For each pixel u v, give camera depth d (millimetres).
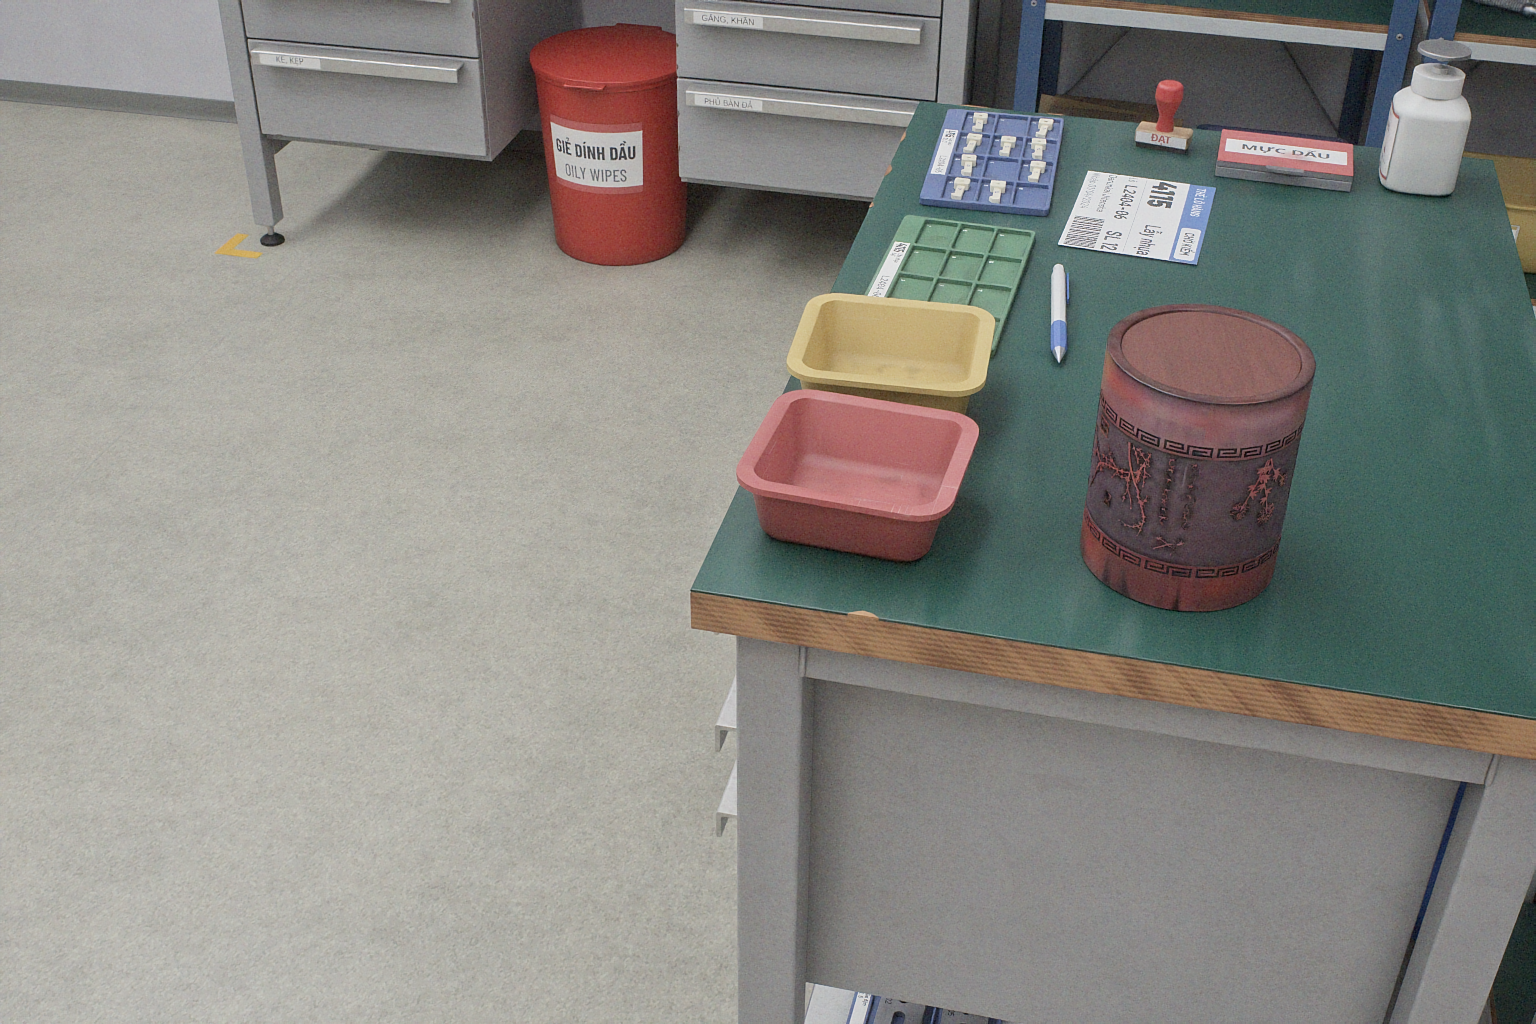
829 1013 1516
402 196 3315
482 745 2035
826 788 1104
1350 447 1089
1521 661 914
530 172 3413
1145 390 889
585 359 2797
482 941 1787
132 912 1813
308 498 2459
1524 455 1083
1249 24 2583
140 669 2142
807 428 1052
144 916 1808
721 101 2736
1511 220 2731
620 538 2386
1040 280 1276
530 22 3035
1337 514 1027
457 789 1973
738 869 1104
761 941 1136
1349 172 1412
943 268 1283
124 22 3554
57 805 1943
